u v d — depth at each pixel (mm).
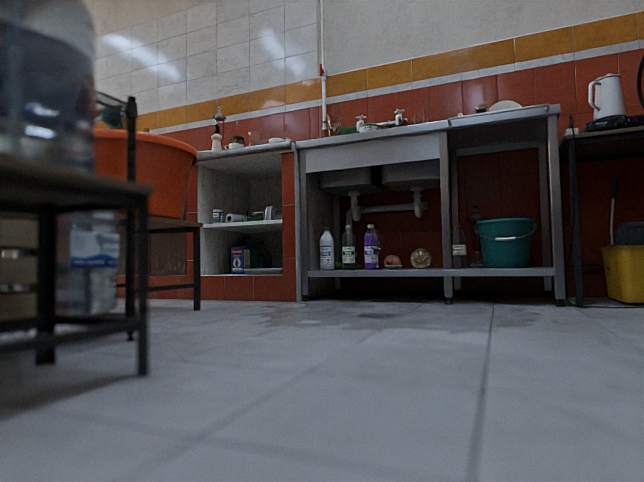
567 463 443
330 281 2788
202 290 2565
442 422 561
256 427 556
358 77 2875
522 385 718
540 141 2363
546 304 1963
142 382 781
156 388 741
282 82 3109
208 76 3381
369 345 1083
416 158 2125
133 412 622
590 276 2299
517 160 2465
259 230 2921
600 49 2322
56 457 479
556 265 1862
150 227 1993
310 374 813
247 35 3247
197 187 2613
